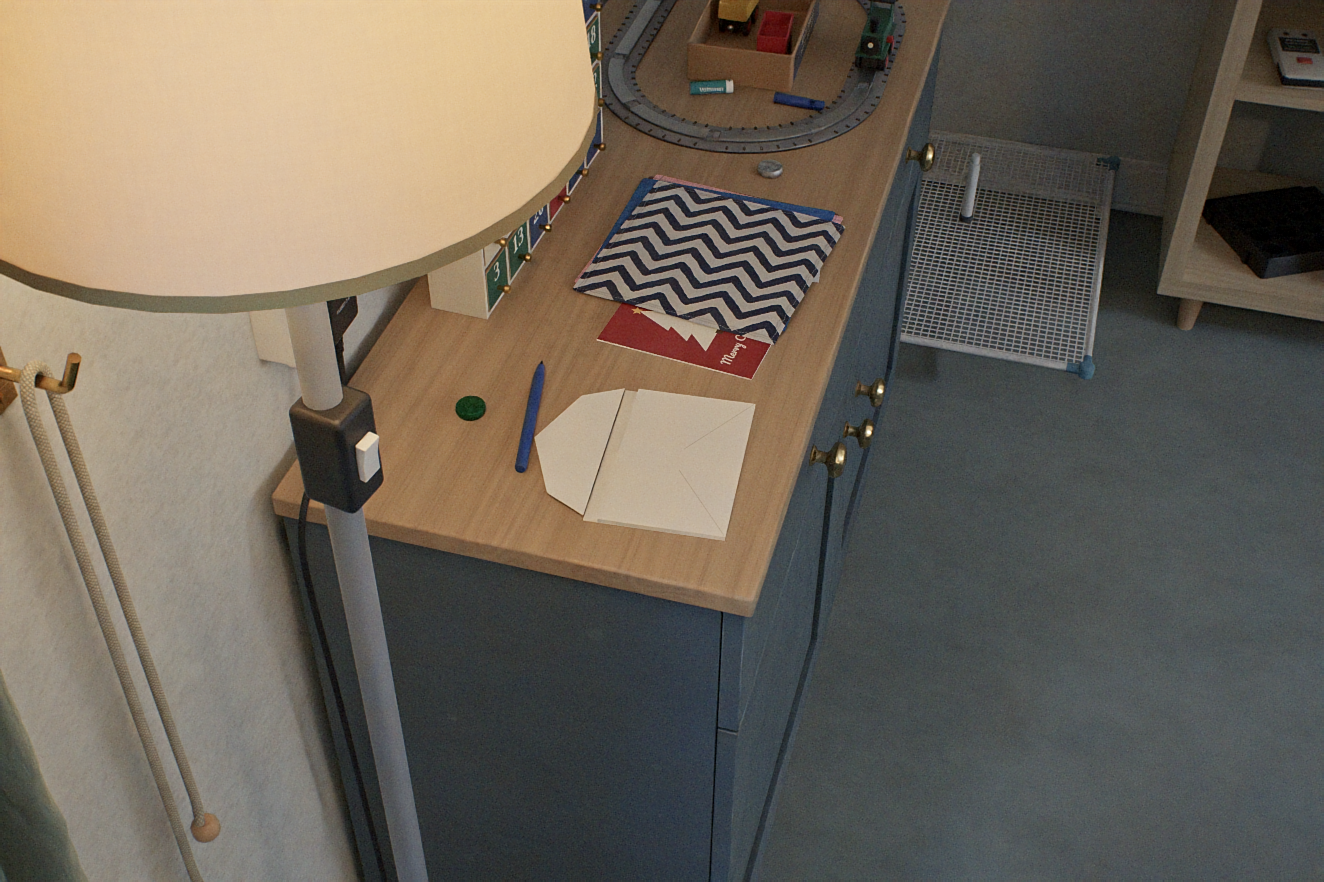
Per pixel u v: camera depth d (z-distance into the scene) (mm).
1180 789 1969
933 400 2530
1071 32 2770
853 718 2049
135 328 1031
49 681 1012
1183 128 2689
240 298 612
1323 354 2624
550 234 1515
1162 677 2104
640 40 1799
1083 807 1948
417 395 1334
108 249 602
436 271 1395
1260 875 1878
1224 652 2137
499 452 1281
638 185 1575
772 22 1772
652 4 1858
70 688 1038
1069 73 2821
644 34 1810
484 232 646
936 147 2868
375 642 974
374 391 1338
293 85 569
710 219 1525
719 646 1220
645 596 1205
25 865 864
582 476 1253
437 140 610
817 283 1458
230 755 1297
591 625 1247
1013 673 2107
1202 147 2390
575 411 1311
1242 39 2264
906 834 1917
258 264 605
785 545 1362
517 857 1515
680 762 1336
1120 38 2752
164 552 1125
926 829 1923
